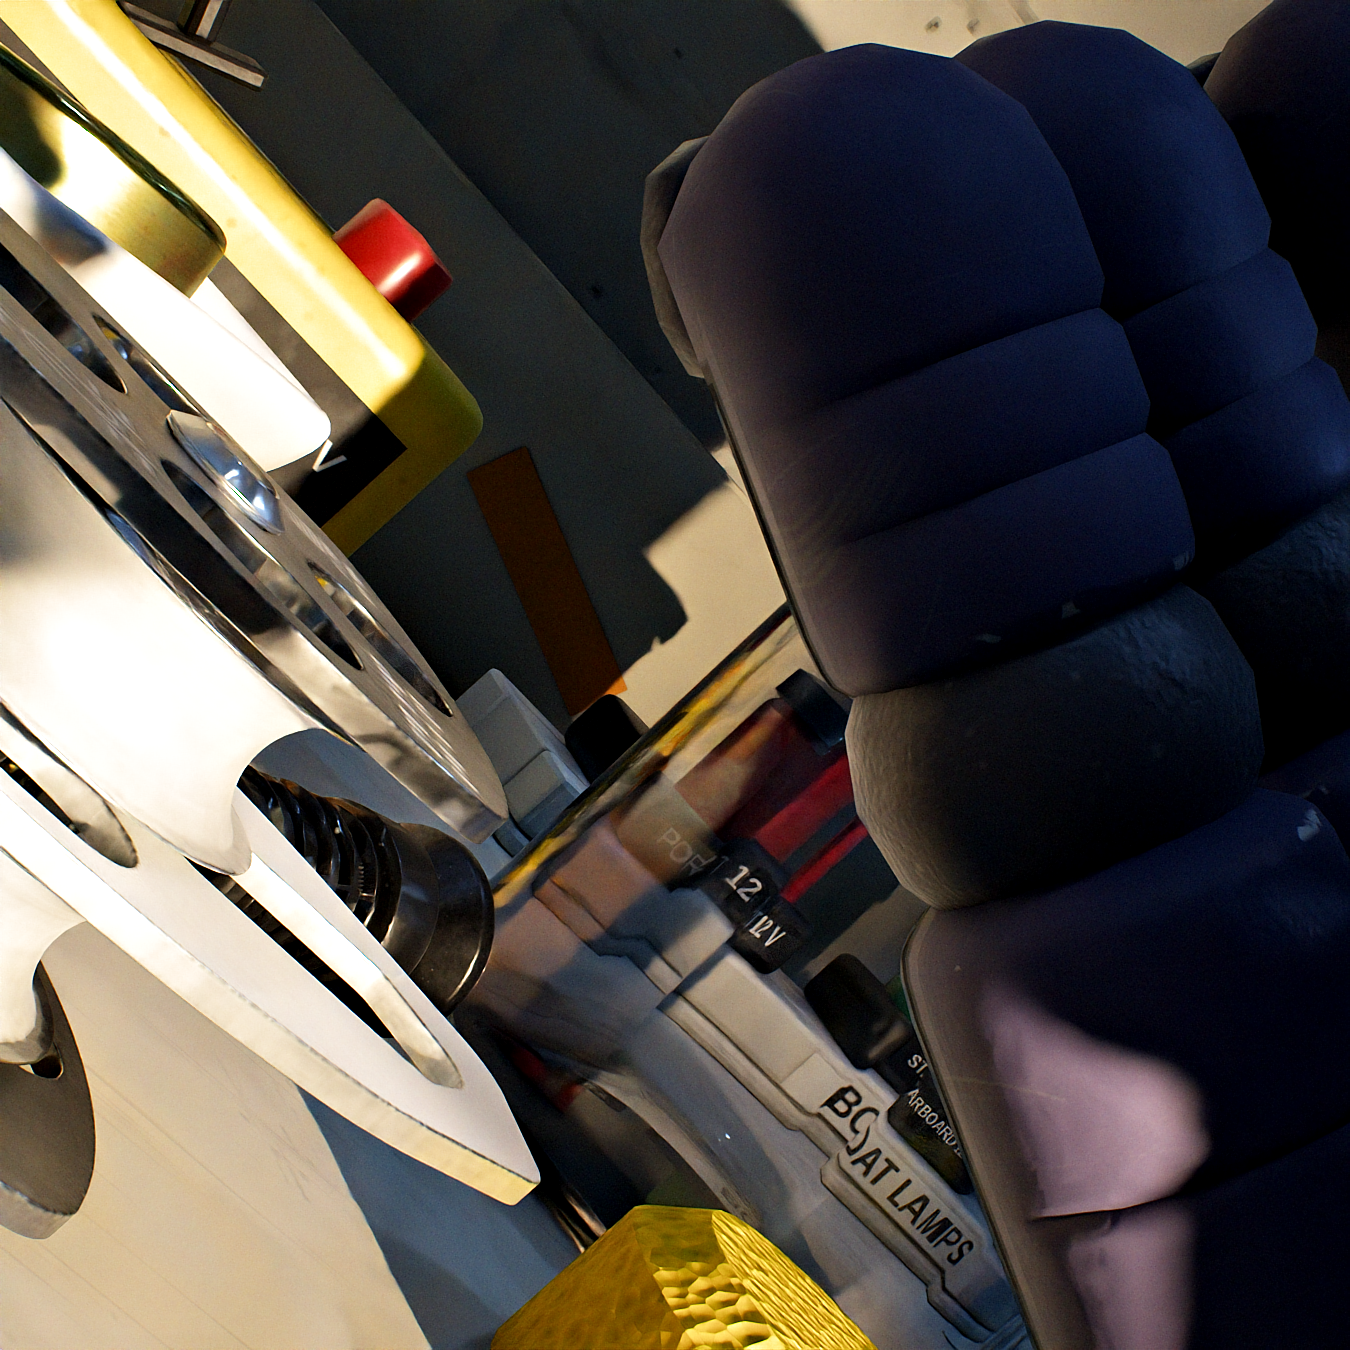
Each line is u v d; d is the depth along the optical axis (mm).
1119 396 100
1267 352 113
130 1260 244
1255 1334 97
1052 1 808
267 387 405
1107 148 111
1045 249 99
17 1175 219
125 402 220
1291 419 113
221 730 225
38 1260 227
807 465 99
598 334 785
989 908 100
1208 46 826
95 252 349
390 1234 321
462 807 216
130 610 216
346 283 509
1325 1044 98
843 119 98
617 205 794
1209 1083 97
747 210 99
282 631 203
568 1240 397
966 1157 105
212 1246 266
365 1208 321
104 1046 285
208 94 610
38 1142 228
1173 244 112
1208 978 97
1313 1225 97
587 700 822
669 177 106
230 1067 318
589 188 790
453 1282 328
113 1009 297
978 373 97
